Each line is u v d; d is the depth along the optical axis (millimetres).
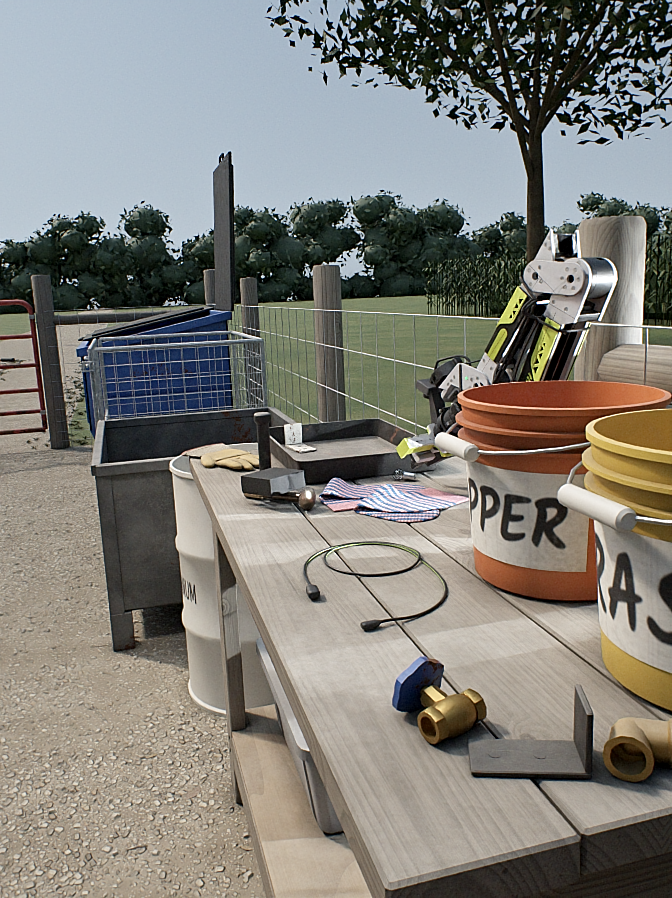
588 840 521
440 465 1598
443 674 743
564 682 714
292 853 1418
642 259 1258
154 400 4808
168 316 5660
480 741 617
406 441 1304
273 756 1717
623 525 604
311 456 1715
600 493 668
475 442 905
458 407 1265
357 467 1497
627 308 1256
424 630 834
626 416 776
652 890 596
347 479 1503
